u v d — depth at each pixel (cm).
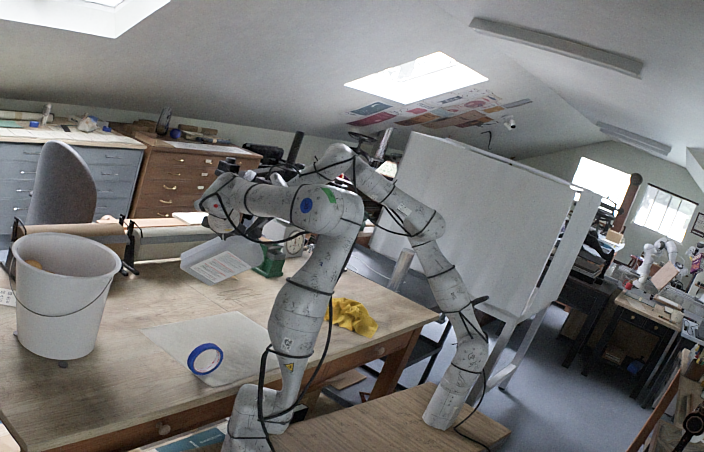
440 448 152.8
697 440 168.2
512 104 689.6
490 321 508.0
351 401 284.9
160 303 172.5
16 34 288.1
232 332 169.3
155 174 428.2
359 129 716.5
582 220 306.2
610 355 438.6
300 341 97.8
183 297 182.2
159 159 424.9
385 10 371.3
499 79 575.8
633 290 482.0
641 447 330.5
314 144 721.9
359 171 148.6
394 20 391.0
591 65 389.5
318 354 172.3
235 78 460.2
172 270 200.9
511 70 547.9
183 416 134.9
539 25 323.9
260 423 98.4
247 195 109.8
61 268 137.7
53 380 114.7
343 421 154.4
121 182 405.3
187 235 203.6
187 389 131.8
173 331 157.9
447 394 161.0
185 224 263.1
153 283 185.0
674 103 393.5
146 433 125.7
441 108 669.4
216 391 135.2
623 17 232.0
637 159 1055.8
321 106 587.7
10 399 101.6
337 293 229.3
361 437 148.7
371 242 342.5
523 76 573.7
